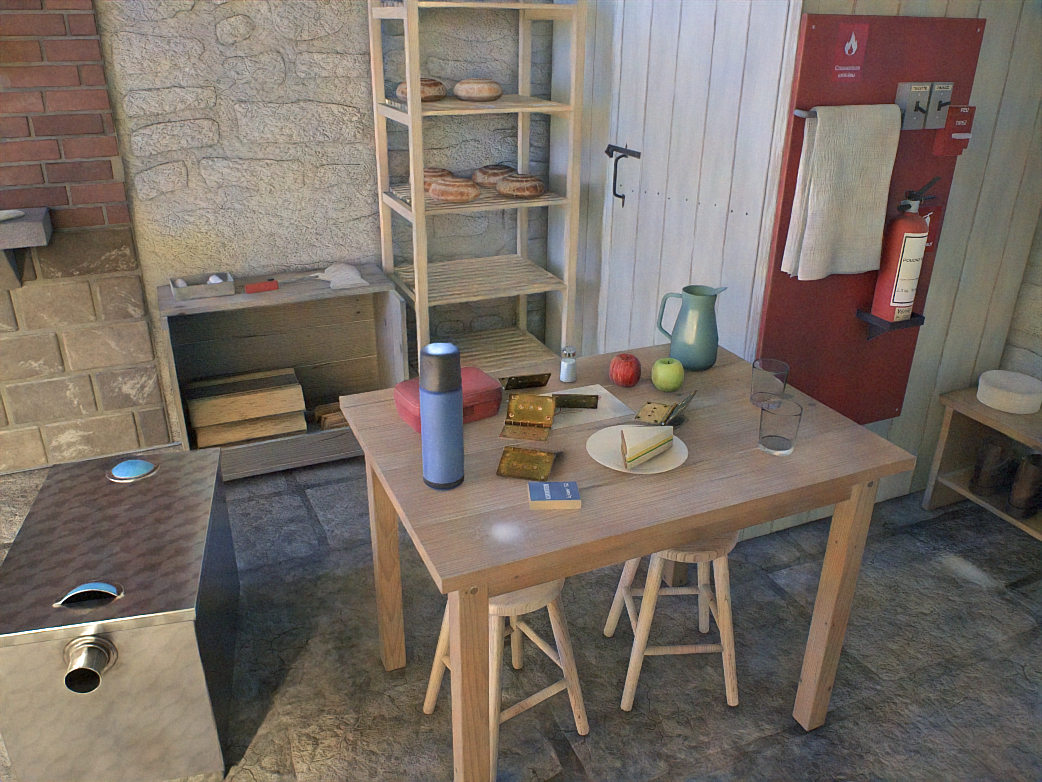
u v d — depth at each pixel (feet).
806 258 7.055
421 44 9.916
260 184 9.759
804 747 6.258
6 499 9.291
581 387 6.311
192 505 6.308
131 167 9.166
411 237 10.786
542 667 7.021
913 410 9.057
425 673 6.942
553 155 10.983
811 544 8.690
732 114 7.504
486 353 10.837
